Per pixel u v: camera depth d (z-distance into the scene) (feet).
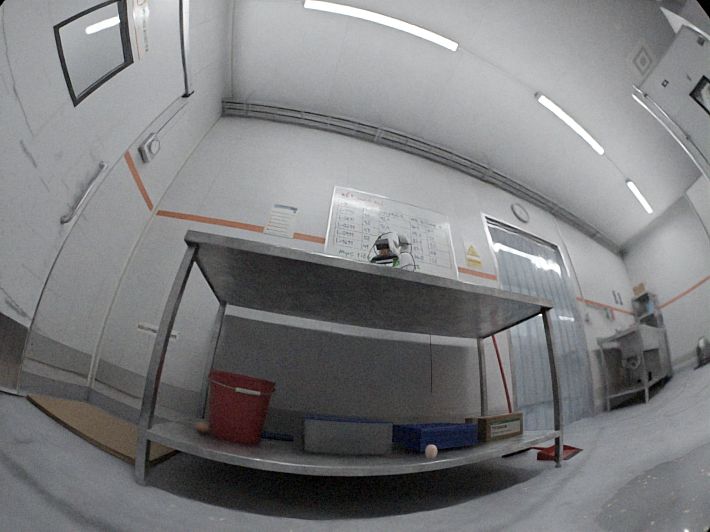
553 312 27.582
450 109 7.987
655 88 1.822
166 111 4.456
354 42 6.166
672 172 5.996
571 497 1.366
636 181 7.855
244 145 7.095
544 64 5.351
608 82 4.650
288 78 7.372
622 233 11.618
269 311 4.736
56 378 2.207
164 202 5.500
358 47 6.319
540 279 20.315
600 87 5.023
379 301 3.902
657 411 2.614
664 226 8.632
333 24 5.616
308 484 2.890
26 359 1.555
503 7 4.113
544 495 1.689
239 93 7.771
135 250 4.731
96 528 0.482
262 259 3.024
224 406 2.562
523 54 5.337
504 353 5.947
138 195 4.476
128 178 3.942
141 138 3.936
